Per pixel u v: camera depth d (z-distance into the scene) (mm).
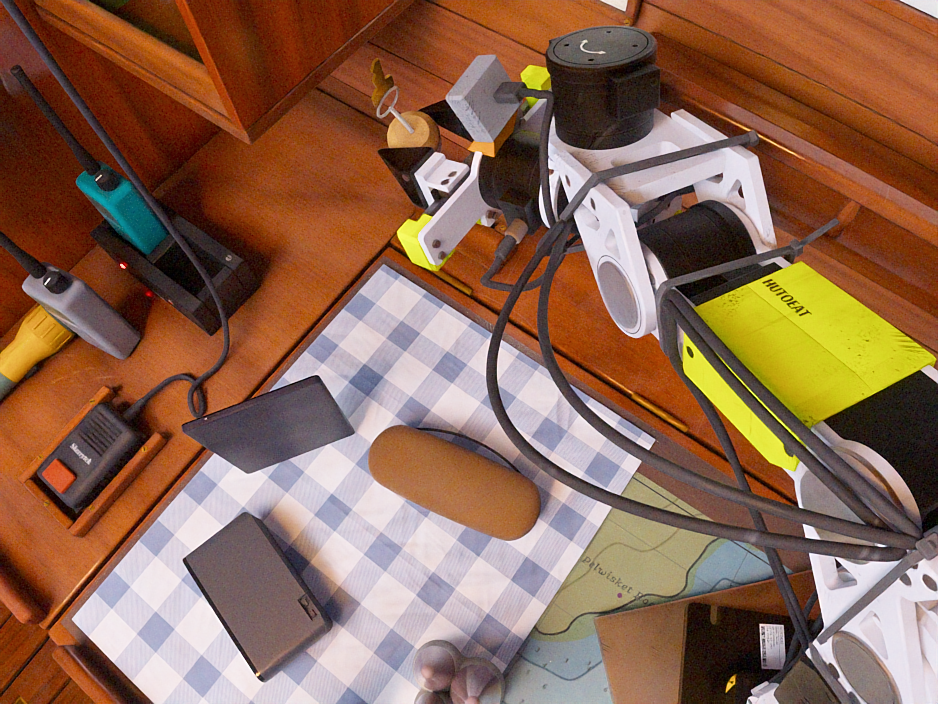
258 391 650
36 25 534
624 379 649
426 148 425
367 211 735
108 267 712
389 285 691
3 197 598
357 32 494
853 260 381
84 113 376
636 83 306
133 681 537
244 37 404
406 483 568
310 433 576
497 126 376
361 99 780
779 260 303
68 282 564
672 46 448
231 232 728
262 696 532
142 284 702
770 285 287
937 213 333
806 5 376
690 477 218
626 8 446
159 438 614
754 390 235
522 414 631
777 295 282
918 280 369
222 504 599
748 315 277
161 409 643
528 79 445
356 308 681
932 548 179
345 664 543
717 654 523
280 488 605
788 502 597
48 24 543
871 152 408
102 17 459
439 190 417
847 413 235
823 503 226
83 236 706
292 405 507
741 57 432
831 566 247
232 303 672
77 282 565
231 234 726
